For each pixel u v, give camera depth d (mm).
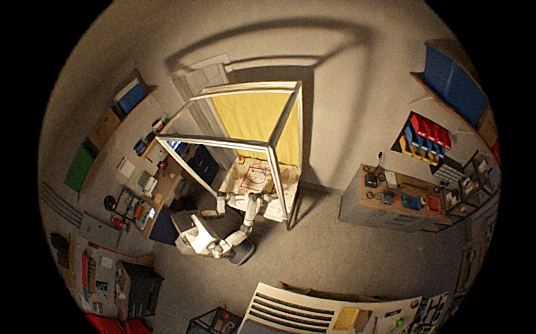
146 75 1170
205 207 2490
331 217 2036
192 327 759
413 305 434
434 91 312
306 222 2073
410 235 1487
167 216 1735
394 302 622
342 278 1499
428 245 1222
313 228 2002
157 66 1038
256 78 1037
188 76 1348
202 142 619
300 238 1958
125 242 1371
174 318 1268
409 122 756
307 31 584
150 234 1430
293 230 2042
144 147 1562
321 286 1506
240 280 1726
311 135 1394
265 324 827
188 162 2008
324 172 1843
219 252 942
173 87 1308
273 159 550
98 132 723
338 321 714
